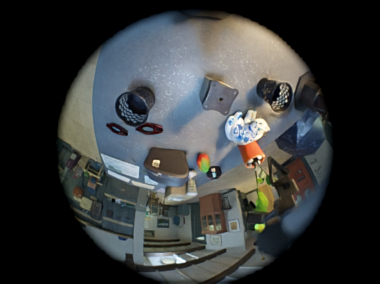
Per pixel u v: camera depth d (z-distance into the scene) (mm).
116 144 383
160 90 239
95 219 1031
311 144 699
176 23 97
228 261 1421
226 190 3594
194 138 391
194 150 447
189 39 137
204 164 418
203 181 737
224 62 185
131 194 1989
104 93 200
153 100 246
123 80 191
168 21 88
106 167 555
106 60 123
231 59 177
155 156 381
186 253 2388
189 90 248
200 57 177
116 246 999
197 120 328
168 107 284
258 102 272
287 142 1049
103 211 1403
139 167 545
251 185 3742
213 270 1068
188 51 163
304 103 206
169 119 317
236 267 931
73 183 1078
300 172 2107
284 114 298
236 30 106
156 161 368
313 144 675
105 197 1671
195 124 340
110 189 1651
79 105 687
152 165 349
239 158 523
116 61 140
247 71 198
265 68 179
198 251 2595
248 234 3127
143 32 99
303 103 213
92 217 995
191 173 544
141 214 2021
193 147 431
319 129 526
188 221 4835
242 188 3876
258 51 143
